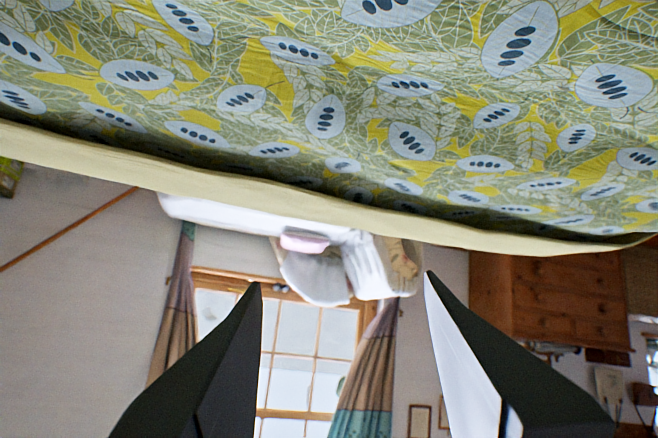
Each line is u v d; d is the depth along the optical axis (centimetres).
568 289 271.4
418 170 53.2
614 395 311.4
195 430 9.7
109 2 31.8
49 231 233.7
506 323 256.0
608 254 290.4
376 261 216.3
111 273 237.5
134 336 232.6
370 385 257.4
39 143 58.4
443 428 269.9
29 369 214.3
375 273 219.3
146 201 253.9
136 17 33.0
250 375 14.0
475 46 29.6
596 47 28.0
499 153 47.4
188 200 194.4
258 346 15.2
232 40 34.7
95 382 221.3
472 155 48.4
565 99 35.9
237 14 30.9
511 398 9.2
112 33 34.7
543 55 29.7
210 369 11.0
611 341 270.8
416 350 281.0
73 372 219.6
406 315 285.6
